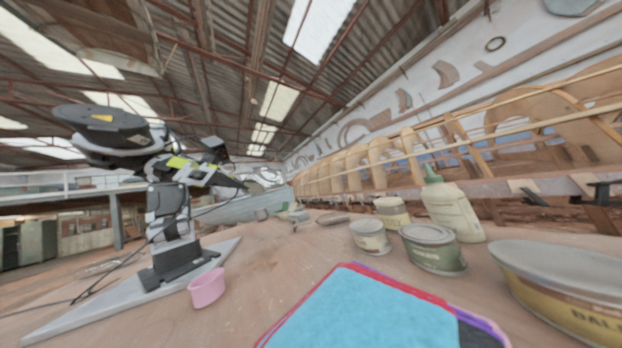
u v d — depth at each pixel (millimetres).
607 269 97
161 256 301
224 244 438
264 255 327
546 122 705
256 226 666
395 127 4440
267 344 122
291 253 310
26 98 2900
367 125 5194
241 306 184
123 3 1638
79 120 133
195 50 2586
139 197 5107
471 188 850
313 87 4649
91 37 1869
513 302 126
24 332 219
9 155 4955
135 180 3985
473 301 133
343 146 6455
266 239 442
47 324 209
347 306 138
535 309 112
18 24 2386
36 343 191
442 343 95
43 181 5908
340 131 6398
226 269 295
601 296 84
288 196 1566
